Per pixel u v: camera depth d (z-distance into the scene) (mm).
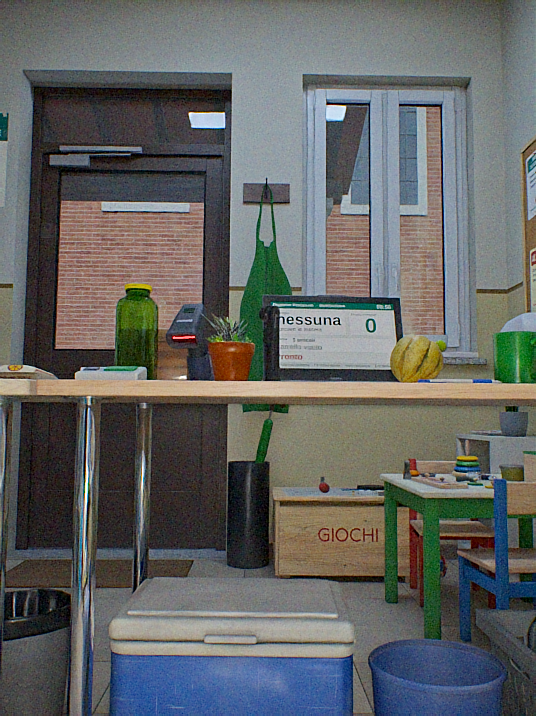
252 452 3343
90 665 1090
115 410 3564
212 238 3643
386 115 3609
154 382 1071
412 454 3355
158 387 1071
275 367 1213
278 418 3360
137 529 1648
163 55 3519
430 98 3599
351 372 1519
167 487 3532
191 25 3536
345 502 3214
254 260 3363
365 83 3617
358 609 2443
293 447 3349
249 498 3097
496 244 3459
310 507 2851
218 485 3503
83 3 3537
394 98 3595
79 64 3507
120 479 3532
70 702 1077
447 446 3362
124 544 3491
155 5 3543
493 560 1987
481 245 3457
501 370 1180
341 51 3537
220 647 1141
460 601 2124
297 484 3333
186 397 1155
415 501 2195
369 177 3591
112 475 3533
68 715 1077
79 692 1076
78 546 1096
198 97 3695
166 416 3565
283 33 3541
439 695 1082
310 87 3616
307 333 1546
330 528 2844
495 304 3431
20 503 3478
